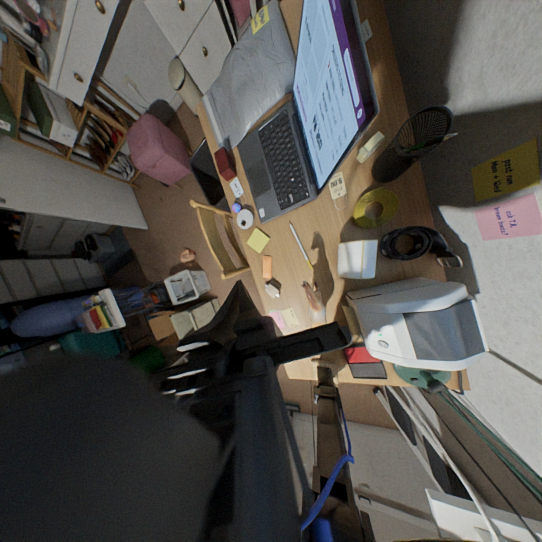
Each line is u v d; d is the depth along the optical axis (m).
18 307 1.826
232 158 0.454
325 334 0.083
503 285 0.254
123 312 2.040
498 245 0.244
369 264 0.297
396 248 0.340
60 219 1.682
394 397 0.808
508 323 0.263
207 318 1.387
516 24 0.170
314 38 0.216
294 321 0.488
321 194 0.378
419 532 0.727
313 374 0.487
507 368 0.287
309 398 1.392
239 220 0.465
